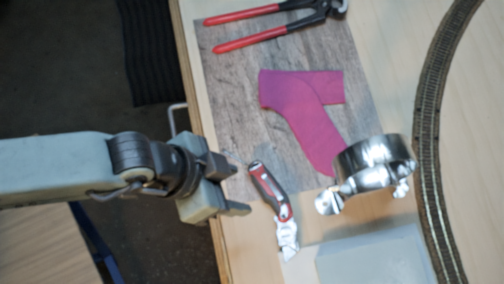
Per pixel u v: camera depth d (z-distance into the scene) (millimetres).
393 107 1151
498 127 1135
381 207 1074
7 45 2451
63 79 2390
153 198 2201
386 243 1024
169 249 2128
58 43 2455
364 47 1202
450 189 1087
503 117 1144
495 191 1086
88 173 755
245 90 1162
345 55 1193
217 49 1184
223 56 1191
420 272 1005
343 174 943
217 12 1232
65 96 2360
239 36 1209
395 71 1181
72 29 2481
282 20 1224
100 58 2427
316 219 1065
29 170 734
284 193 1060
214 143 1120
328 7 1213
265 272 1029
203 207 857
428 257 1039
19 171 730
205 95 1159
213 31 1213
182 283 2082
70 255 1233
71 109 2338
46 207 1272
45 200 754
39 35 2470
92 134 783
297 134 1122
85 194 771
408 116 1143
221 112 1144
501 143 1123
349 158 935
